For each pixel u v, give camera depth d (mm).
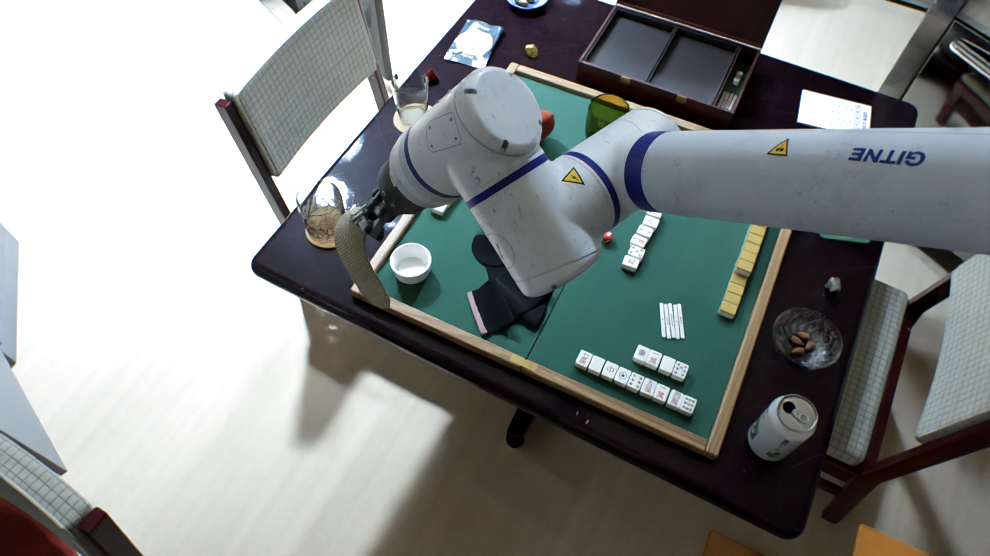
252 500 1589
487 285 1165
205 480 1614
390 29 2465
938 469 1609
